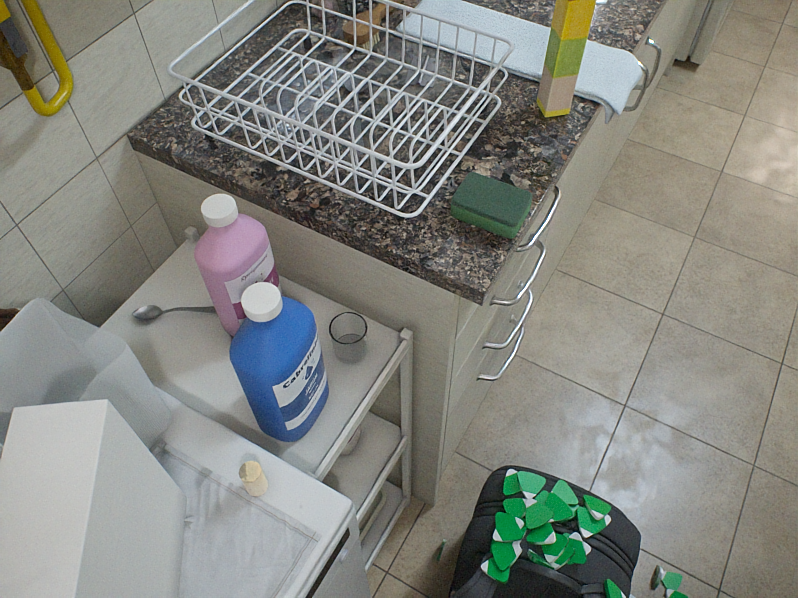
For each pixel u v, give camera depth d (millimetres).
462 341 1052
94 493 499
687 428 1697
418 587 1479
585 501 1127
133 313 1003
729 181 2206
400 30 1145
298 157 904
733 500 1589
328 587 813
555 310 1908
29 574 461
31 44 816
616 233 2075
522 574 1141
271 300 708
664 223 2099
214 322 1003
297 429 865
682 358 1816
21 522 482
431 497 1533
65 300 1039
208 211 809
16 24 789
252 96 1060
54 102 834
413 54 1123
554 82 976
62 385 775
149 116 1033
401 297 947
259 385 759
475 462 1646
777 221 2103
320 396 885
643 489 1606
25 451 514
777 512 1572
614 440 1679
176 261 1071
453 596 1099
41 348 726
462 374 1178
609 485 1611
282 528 717
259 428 903
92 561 486
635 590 1474
